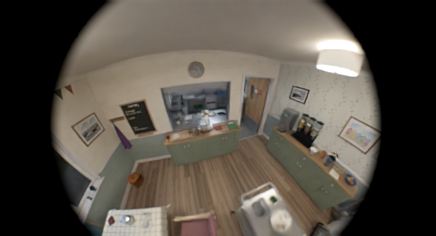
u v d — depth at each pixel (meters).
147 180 1.827
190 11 0.352
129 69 1.153
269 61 1.849
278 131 2.070
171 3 0.262
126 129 1.661
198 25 0.532
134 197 1.432
